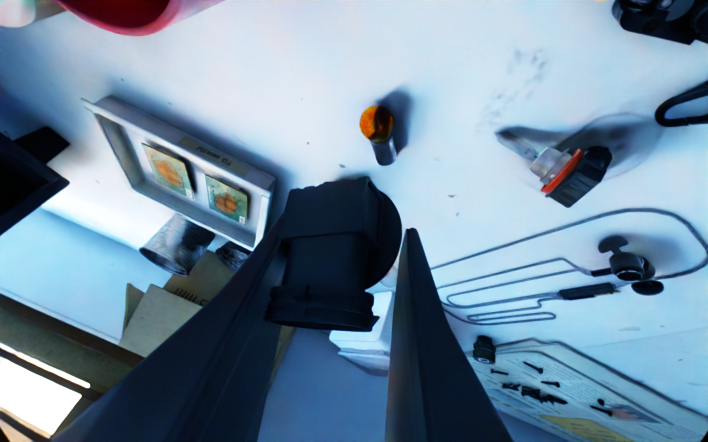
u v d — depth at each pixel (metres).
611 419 0.470
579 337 0.326
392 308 0.374
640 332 0.282
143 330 0.405
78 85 0.280
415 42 0.155
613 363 0.345
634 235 0.201
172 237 0.393
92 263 0.643
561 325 0.320
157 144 0.305
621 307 0.263
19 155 0.319
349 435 0.593
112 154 0.309
